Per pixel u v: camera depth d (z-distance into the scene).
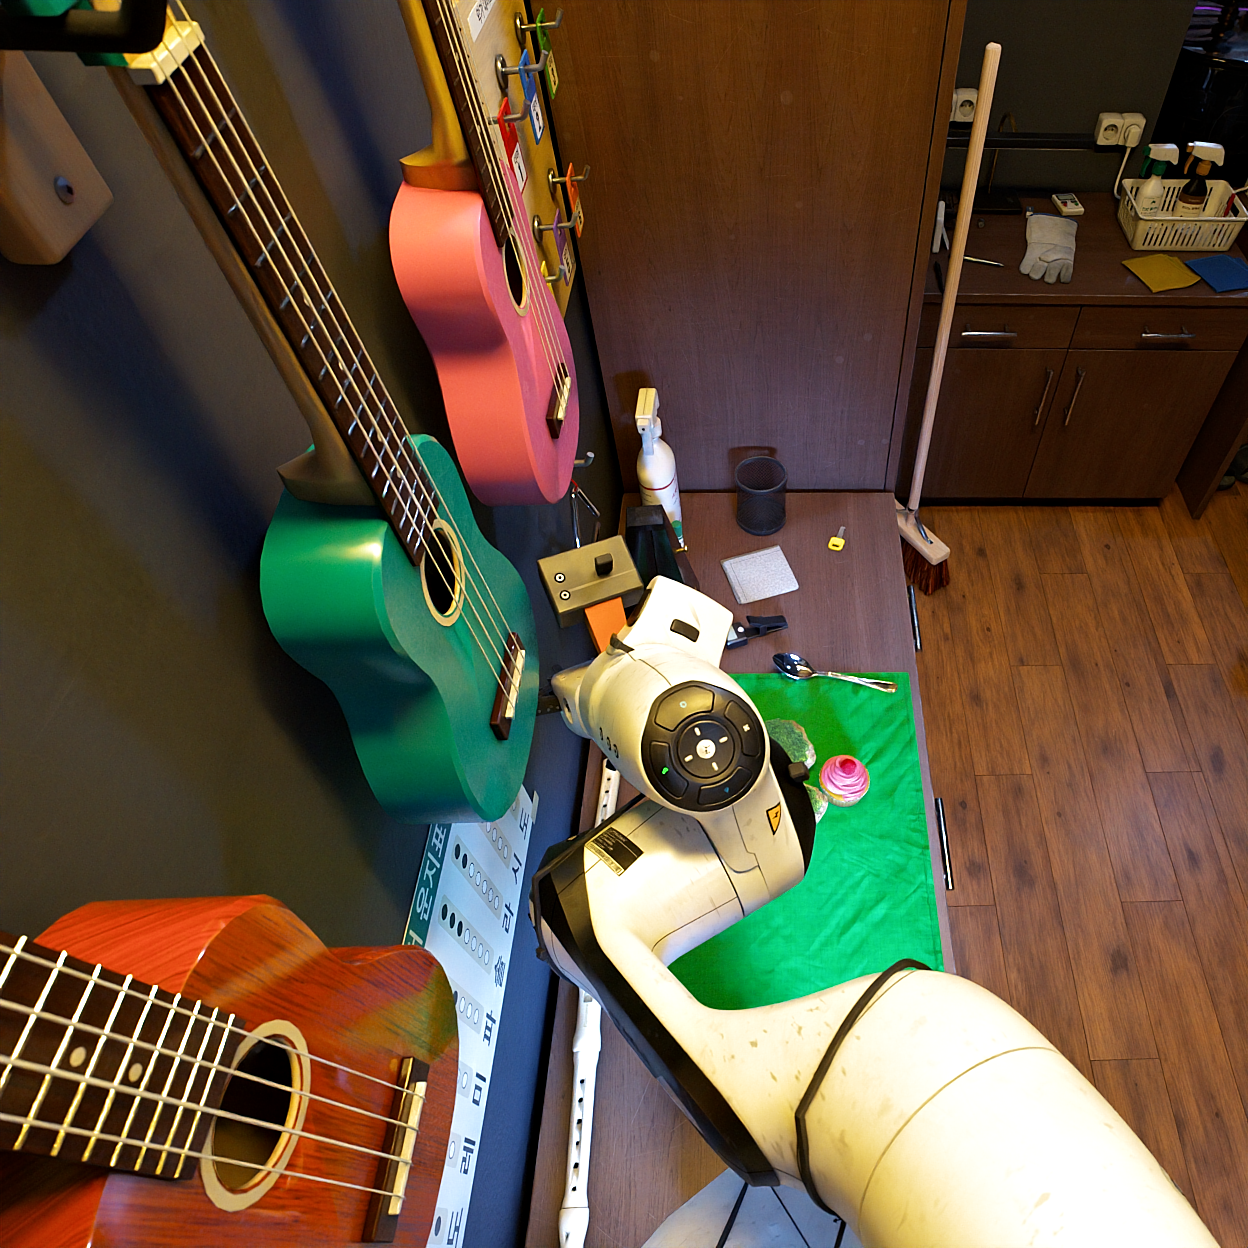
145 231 0.360
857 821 1.102
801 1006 0.377
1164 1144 1.654
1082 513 2.668
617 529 1.474
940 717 2.217
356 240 0.542
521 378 0.602
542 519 0.986
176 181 0.280
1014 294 2.027
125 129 0.350
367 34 0.562
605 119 0.986
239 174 0.288
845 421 1.351
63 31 0.234
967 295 2.025
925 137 1.012
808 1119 0.341
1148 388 2.270
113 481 0.340
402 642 0.410
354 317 0.539
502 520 0.838
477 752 0.500
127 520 0.347
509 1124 0.836
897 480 2.514
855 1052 0.343
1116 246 2.168
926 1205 0.292
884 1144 0.313
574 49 0.929
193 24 0.271
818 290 1.168
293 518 0.399
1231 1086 1.718
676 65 0.944
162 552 0.367
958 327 2.108
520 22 0.839
